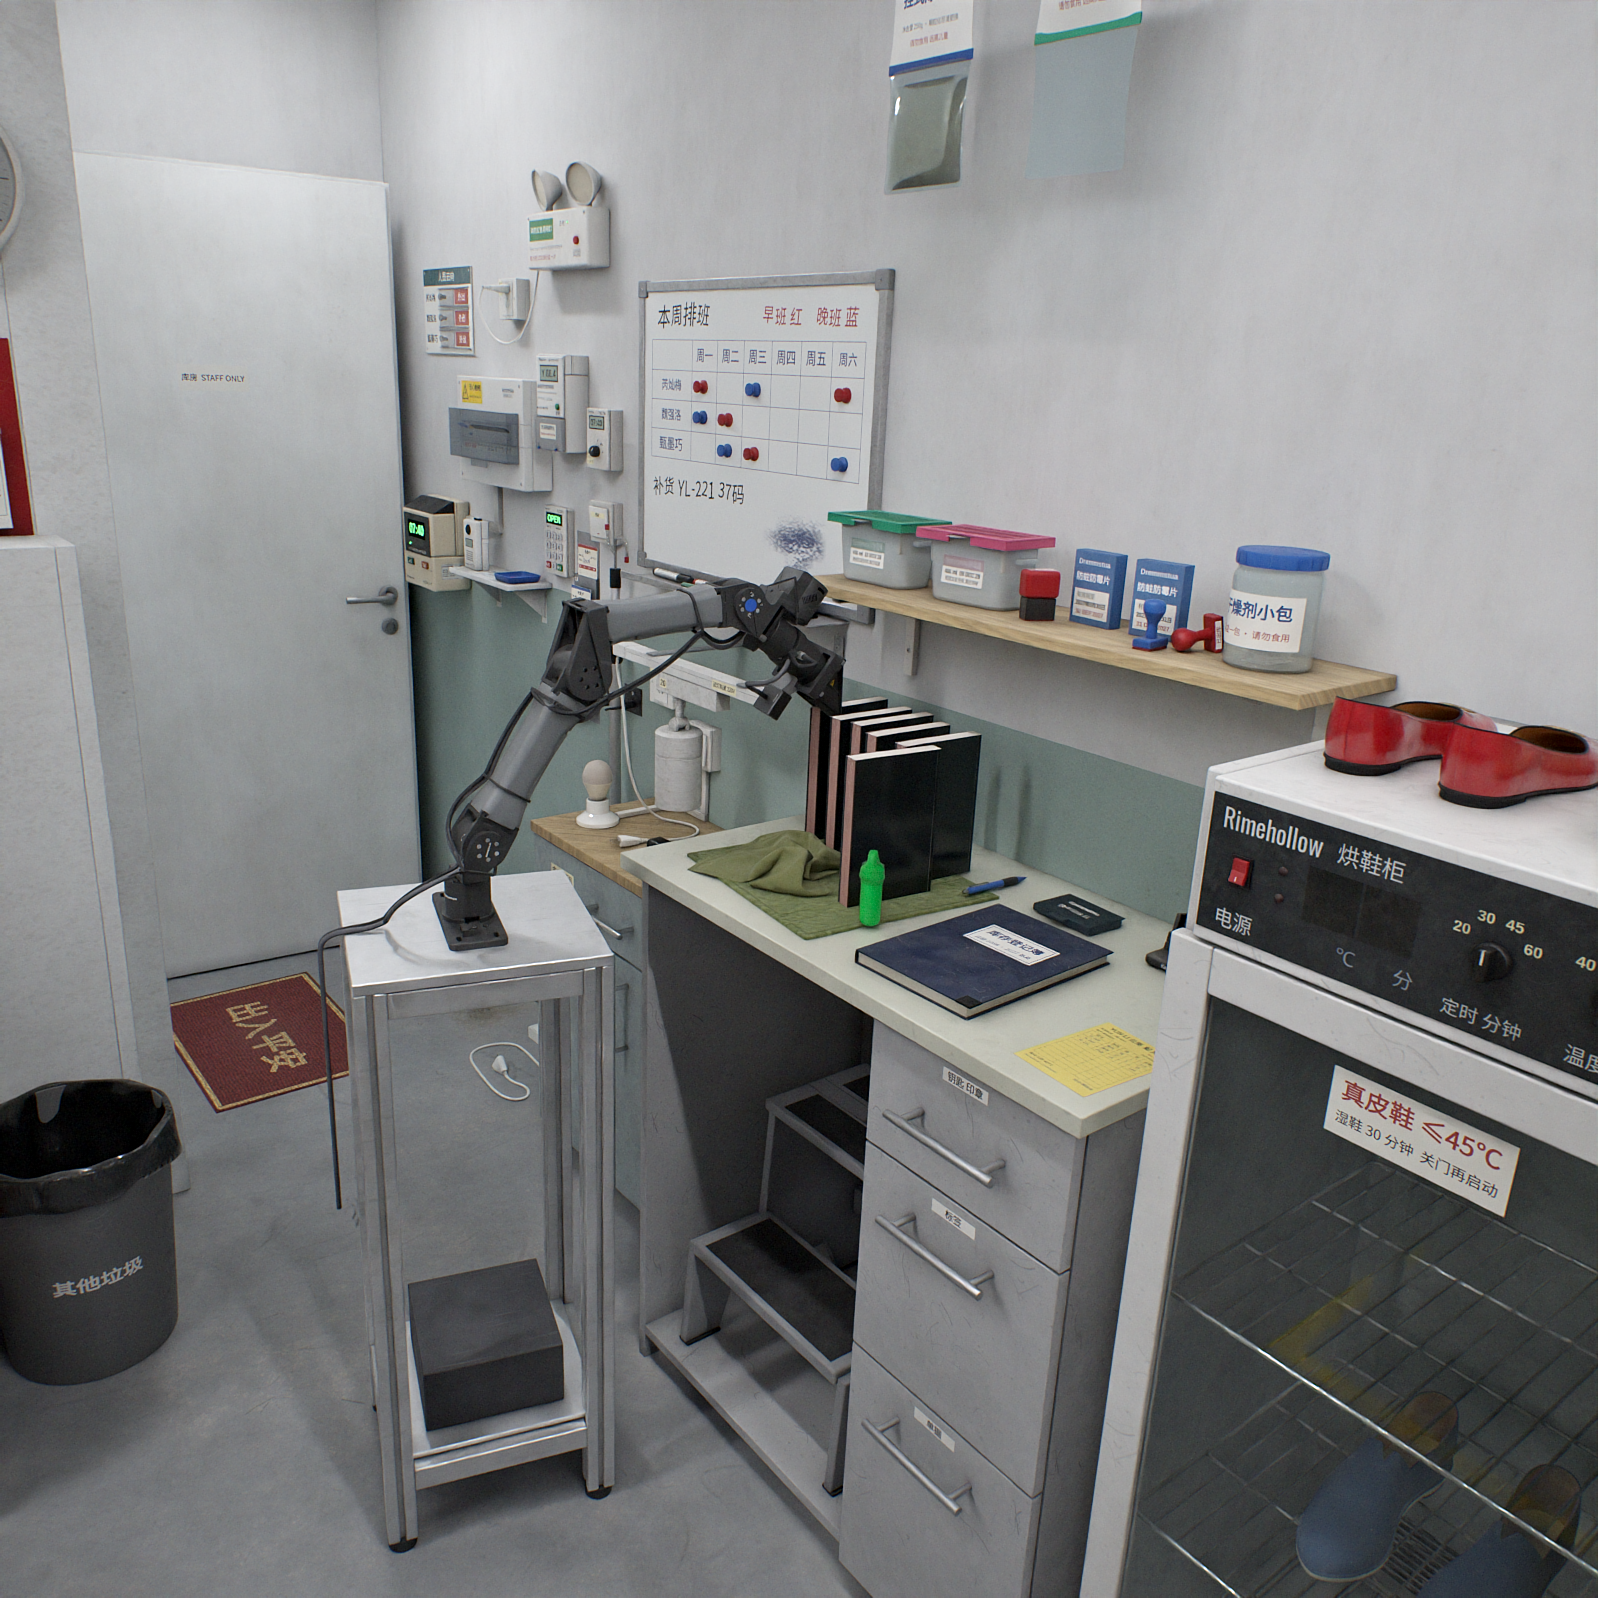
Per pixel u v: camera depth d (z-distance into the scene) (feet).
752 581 7.962
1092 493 5.902
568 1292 7.127
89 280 9.835
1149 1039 4.857
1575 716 4.452
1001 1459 4.970
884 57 6.491
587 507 9.467
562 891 6.251
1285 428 5.121
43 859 7.188
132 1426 6.788
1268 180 5.019
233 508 10.819
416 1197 8.736
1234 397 5.273
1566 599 4.418
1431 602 4.777
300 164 10.909
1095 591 5.595
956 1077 4.832
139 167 9.815
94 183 9.688
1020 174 5.943
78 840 7.272
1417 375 4.691
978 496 6.451
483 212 10.015
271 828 11.713
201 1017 10.947
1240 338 5.213
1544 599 4.473
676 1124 7.089
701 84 7.669
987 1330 4.918
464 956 5.526
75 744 7.135
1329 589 5.081
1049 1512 4.965
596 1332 6.158
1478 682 4.689
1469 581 4.660
